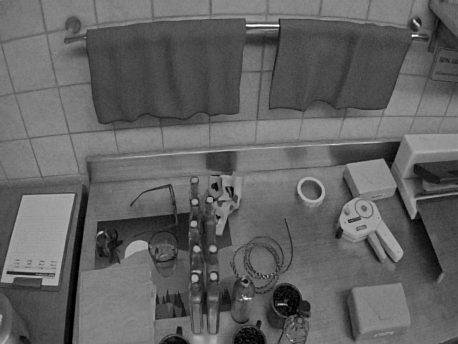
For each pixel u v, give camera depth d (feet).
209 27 2.747
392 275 3.371
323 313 3.135
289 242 3.588
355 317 2.953
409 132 4.165
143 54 2.813
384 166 4.046
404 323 2.859
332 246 3.572
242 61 3.084
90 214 3.677
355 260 3.476
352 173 3.955
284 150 3.992
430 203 3.681
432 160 3.777
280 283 3.313
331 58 3.073
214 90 3.089
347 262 3.462
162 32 2.716
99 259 3.362
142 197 3.849
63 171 3.862
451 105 3.951
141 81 2.986
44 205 3.687
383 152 4.210
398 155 3.961
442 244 3.350
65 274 3.234
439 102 3.901
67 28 2.825
